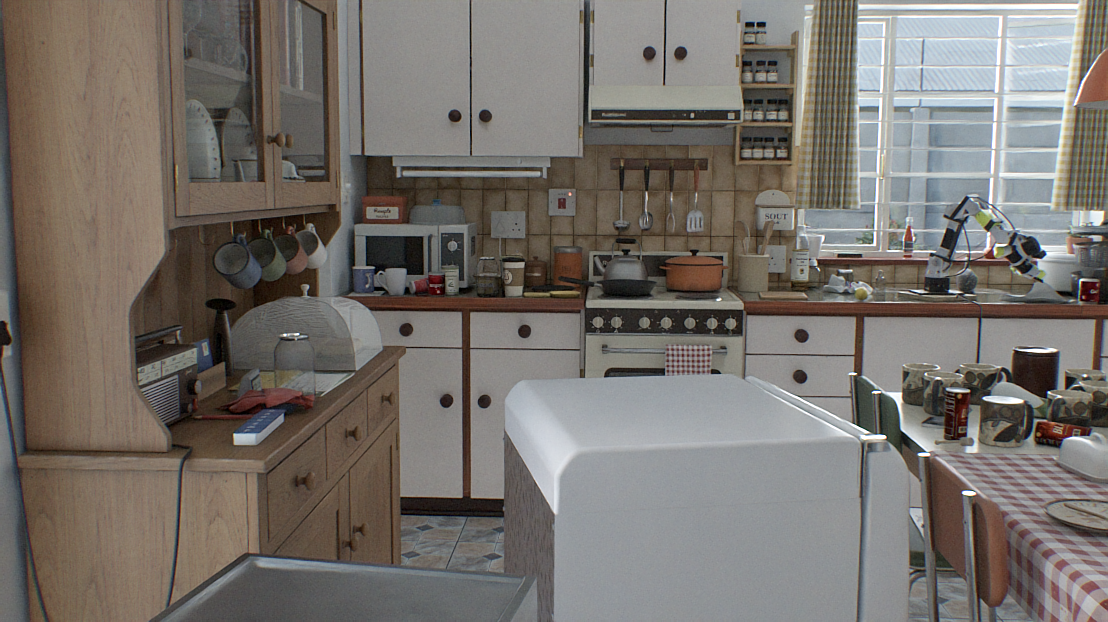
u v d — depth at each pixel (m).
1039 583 1.732
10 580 1.891
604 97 4.130
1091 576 1.593
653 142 4.566
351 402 2.557
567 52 4.217
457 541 3.960
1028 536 1.796
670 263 4.326
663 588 1.596
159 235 1.846
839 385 4.073
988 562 1.718
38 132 1.835
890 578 1.666
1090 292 3.996
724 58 4.189
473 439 4.170
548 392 1.953
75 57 1.816
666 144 4.564
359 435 2.493
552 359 4.116
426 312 4.118
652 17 4.184
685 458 1.578
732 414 1.777
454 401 4.156
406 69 4.256
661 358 4.022
